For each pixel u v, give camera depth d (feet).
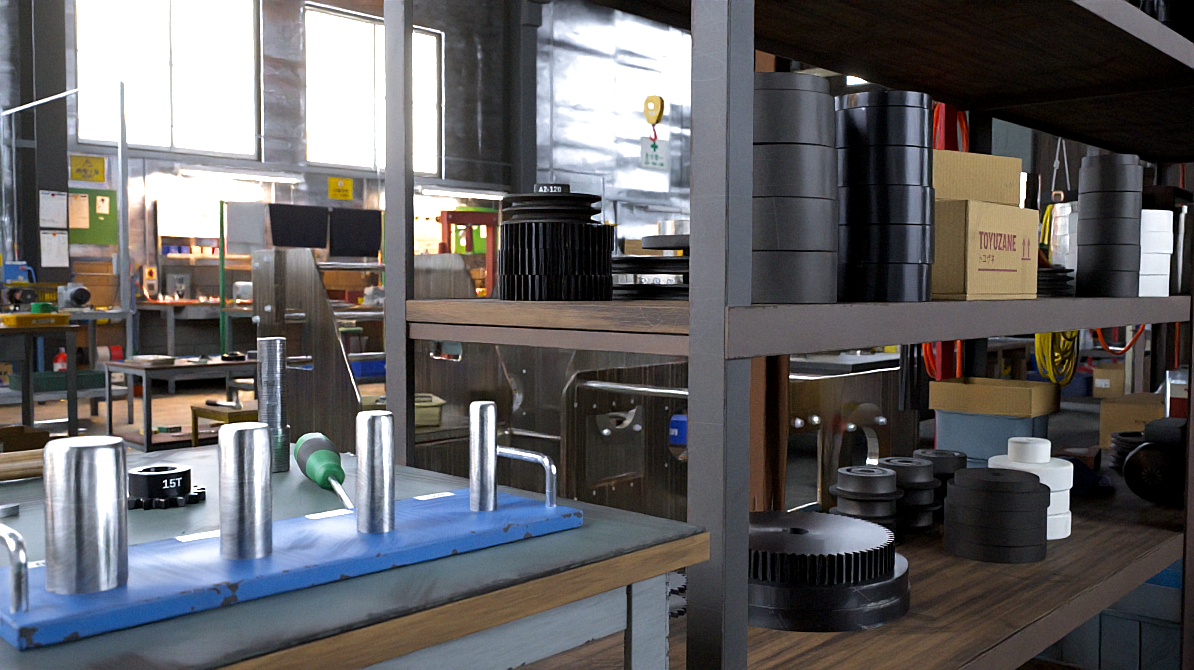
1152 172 7.731
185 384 34.248
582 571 2.184
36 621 1.660
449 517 2.407
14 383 23.999
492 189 43.558
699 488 3.169
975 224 4.619
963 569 5.886
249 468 2.031
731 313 3.085
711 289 3.114
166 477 2.701
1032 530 6.013
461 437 12.387
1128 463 7.703
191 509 2.668
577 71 46.961
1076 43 6.180
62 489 1.798
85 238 31.746
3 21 29.960
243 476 2.027
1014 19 5.627
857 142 4.115
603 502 10.450
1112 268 6.053
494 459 2.483
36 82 29.518
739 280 3.132
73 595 1.798
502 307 3.761
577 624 2.297
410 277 4.313
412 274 4.320
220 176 34.875
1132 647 8.158
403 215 4.141
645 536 2.402
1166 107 8.389
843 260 4.182
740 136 3.110
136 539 2.355
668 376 11.170
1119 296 6.045
